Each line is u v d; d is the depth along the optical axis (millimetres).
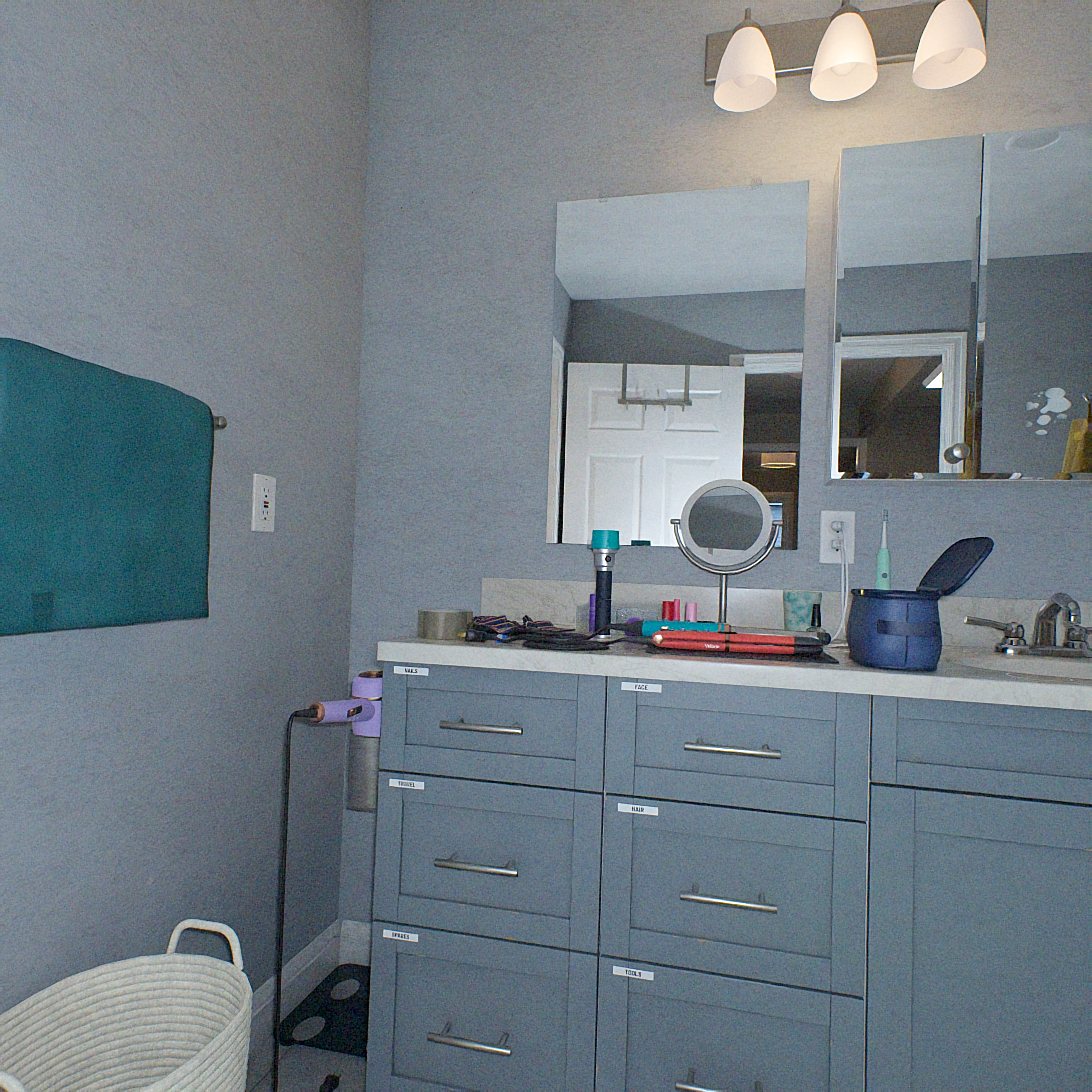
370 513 1918
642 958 1192
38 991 1097
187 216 1334
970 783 1089
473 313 1867
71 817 1138
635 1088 1197
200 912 1417
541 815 1235
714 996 1165
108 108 1170
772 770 1160
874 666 1155
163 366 1287
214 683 1433
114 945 1225
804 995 1135
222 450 1436
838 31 1523
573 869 1220
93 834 1177
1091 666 1385
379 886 1298
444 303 1885
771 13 1717
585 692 1223
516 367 1837
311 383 1722
